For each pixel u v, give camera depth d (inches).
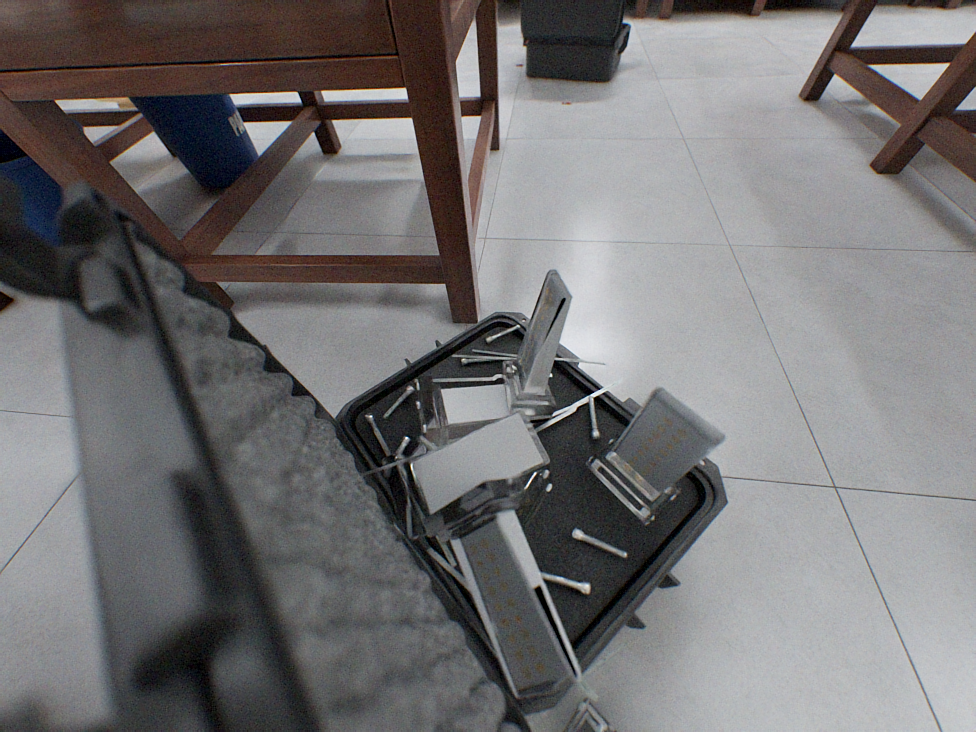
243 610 3.41
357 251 36.27
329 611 5.42
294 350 28.92
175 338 6.92
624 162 44.36
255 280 27.83
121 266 6.45
